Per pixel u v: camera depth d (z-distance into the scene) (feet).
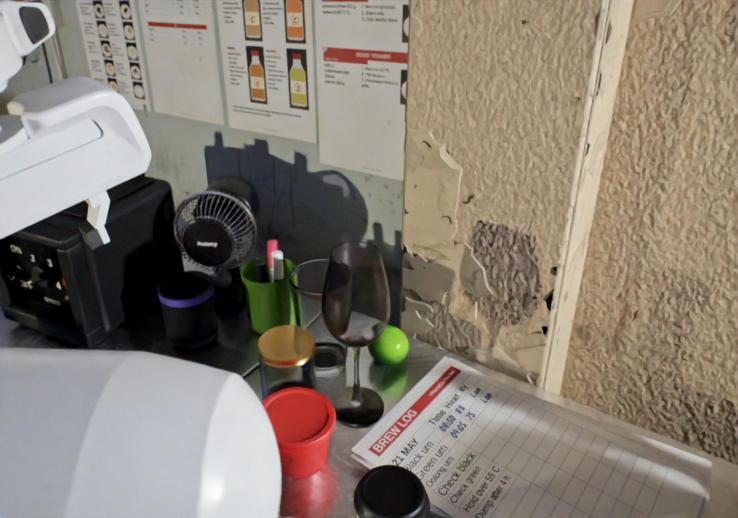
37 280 2.772
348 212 3.324
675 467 1.959
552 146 2.093
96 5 4.113
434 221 2.522
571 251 2.258
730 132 2.067
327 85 3.086
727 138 2.079
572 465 1.986
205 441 0.680
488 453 2.049
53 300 2.905
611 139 2.322
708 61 2.033
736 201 2.131
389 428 2.177
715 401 2.435
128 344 2.860
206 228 2.808
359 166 3.146
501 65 2.103
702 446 2.538
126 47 4.071
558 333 2.455
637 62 2.170
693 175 2.188
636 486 1.898
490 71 2.137
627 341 2.580
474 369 2.466
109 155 1.311
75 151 1.259
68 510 0.630
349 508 1.962
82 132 1.261
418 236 2.601
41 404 0.703
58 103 1.186
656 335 2.490
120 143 1.317
